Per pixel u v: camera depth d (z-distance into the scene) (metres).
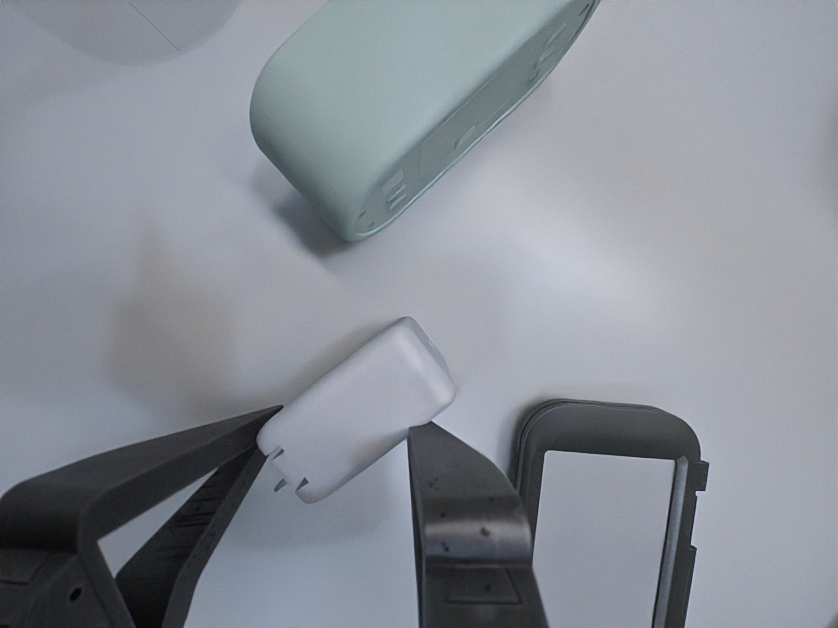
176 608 0.087
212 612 0.184
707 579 0.180
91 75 0.171
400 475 0.179
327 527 0.181
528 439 0.158
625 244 0.172
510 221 0.172
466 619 0.053
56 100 0.172
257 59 0.170
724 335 0.174
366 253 0.174
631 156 0.170
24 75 0.172
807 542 0.178
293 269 0.175
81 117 0.172
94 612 0.066
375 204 0.131
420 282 0.174
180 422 0.179
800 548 0.179
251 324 0.176
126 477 0.074
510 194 0.172
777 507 0.178
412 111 0.105
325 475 0.112
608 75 0.168
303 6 0.168
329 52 0.104
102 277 0.176
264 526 0.182
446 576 0.060
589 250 0.172
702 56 0.167
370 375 0.111
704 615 0.181
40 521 0.064
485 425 0.177
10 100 0.172
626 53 0.168
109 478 0.073
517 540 0.061
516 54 0.112
